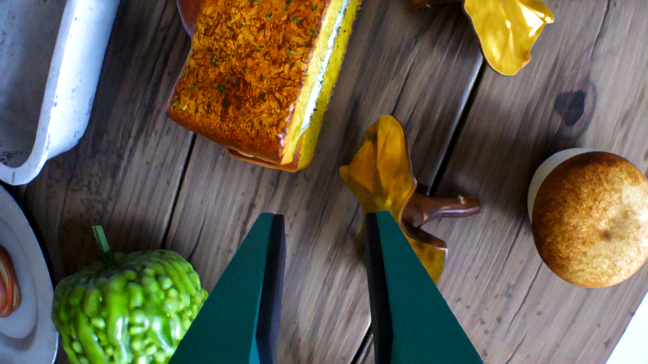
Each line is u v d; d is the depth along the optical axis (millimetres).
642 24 221
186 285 262
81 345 232
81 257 339
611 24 226
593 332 246
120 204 322
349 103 271
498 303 260
